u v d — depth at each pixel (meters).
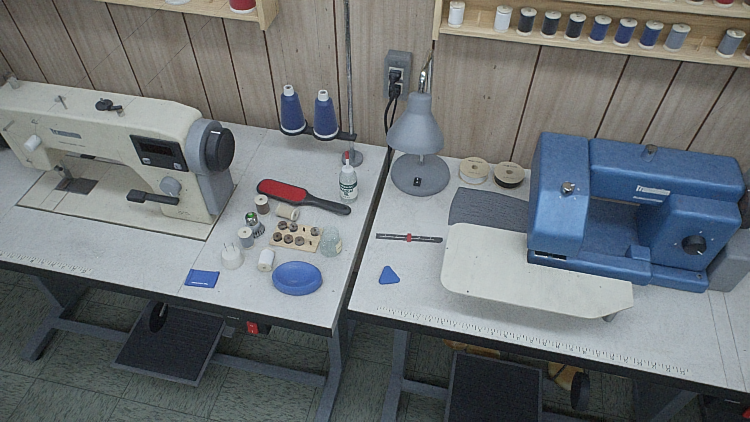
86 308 1.985
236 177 1.355
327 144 1.435
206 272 1.162
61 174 1.363
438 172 1.333
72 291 1.953
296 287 1.107
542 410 1.660
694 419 1.718
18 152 1.211
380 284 1.145
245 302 1.117
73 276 1.167
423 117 1.014
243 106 1.487
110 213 1.277
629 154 1.063
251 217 1.194
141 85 1.518
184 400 1.759
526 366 1.708
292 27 1.265
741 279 1.090
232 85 1.440
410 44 1.226
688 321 1.087
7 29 1.479
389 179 1.350
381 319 1.103
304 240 1.216
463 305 1.111
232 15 1.176
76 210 1.284
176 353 1.734
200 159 1.079
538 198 1.005
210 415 1.727
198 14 1.299
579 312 0.988
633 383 1.761
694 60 1.049
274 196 1.290
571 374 1.774
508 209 1.282
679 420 1.716
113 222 1.262
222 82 1.440
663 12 1.040
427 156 1.372
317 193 1.319
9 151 1.418
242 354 1.863
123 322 1.946
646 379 1.038
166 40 1.380
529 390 1.651
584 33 1.101
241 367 1.756
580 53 1.151
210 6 1.195
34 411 1.739
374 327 1.929
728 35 1.018
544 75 1.207
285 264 1.146
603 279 1.035
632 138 1.277
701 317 1.093
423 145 1.014
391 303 1.114
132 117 1.075
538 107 1.272
